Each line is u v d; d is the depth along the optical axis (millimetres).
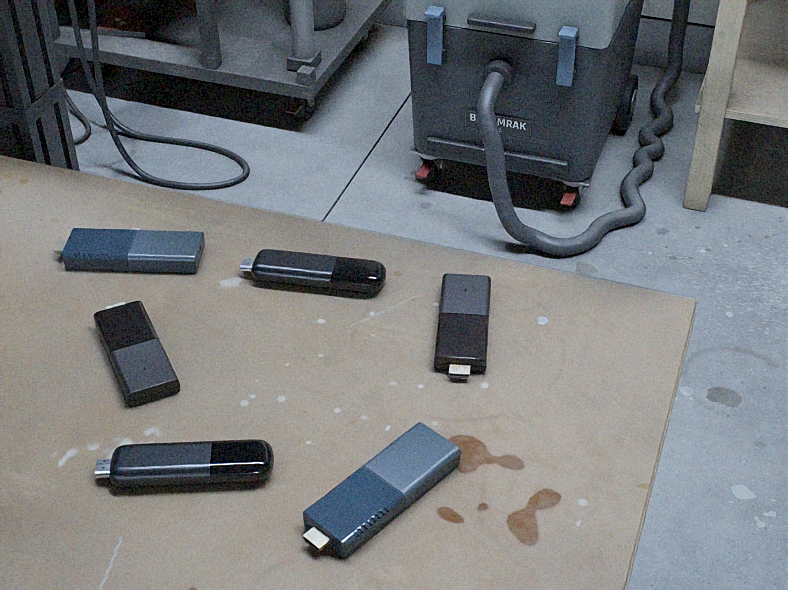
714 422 1865
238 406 768
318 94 2670
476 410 764
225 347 813
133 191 961
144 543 682
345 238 909
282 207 2329
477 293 835
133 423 757
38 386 784
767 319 2056
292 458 733
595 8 1991
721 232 2254
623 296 852
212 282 868
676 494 1751
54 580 663
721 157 2456
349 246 901
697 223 2277
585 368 794
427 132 2273
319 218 2299
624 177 2353
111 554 676
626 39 2250
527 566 668
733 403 1897
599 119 2159
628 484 714
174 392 776
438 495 709
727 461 1801
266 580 662
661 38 2706
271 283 867
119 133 2548
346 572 665
